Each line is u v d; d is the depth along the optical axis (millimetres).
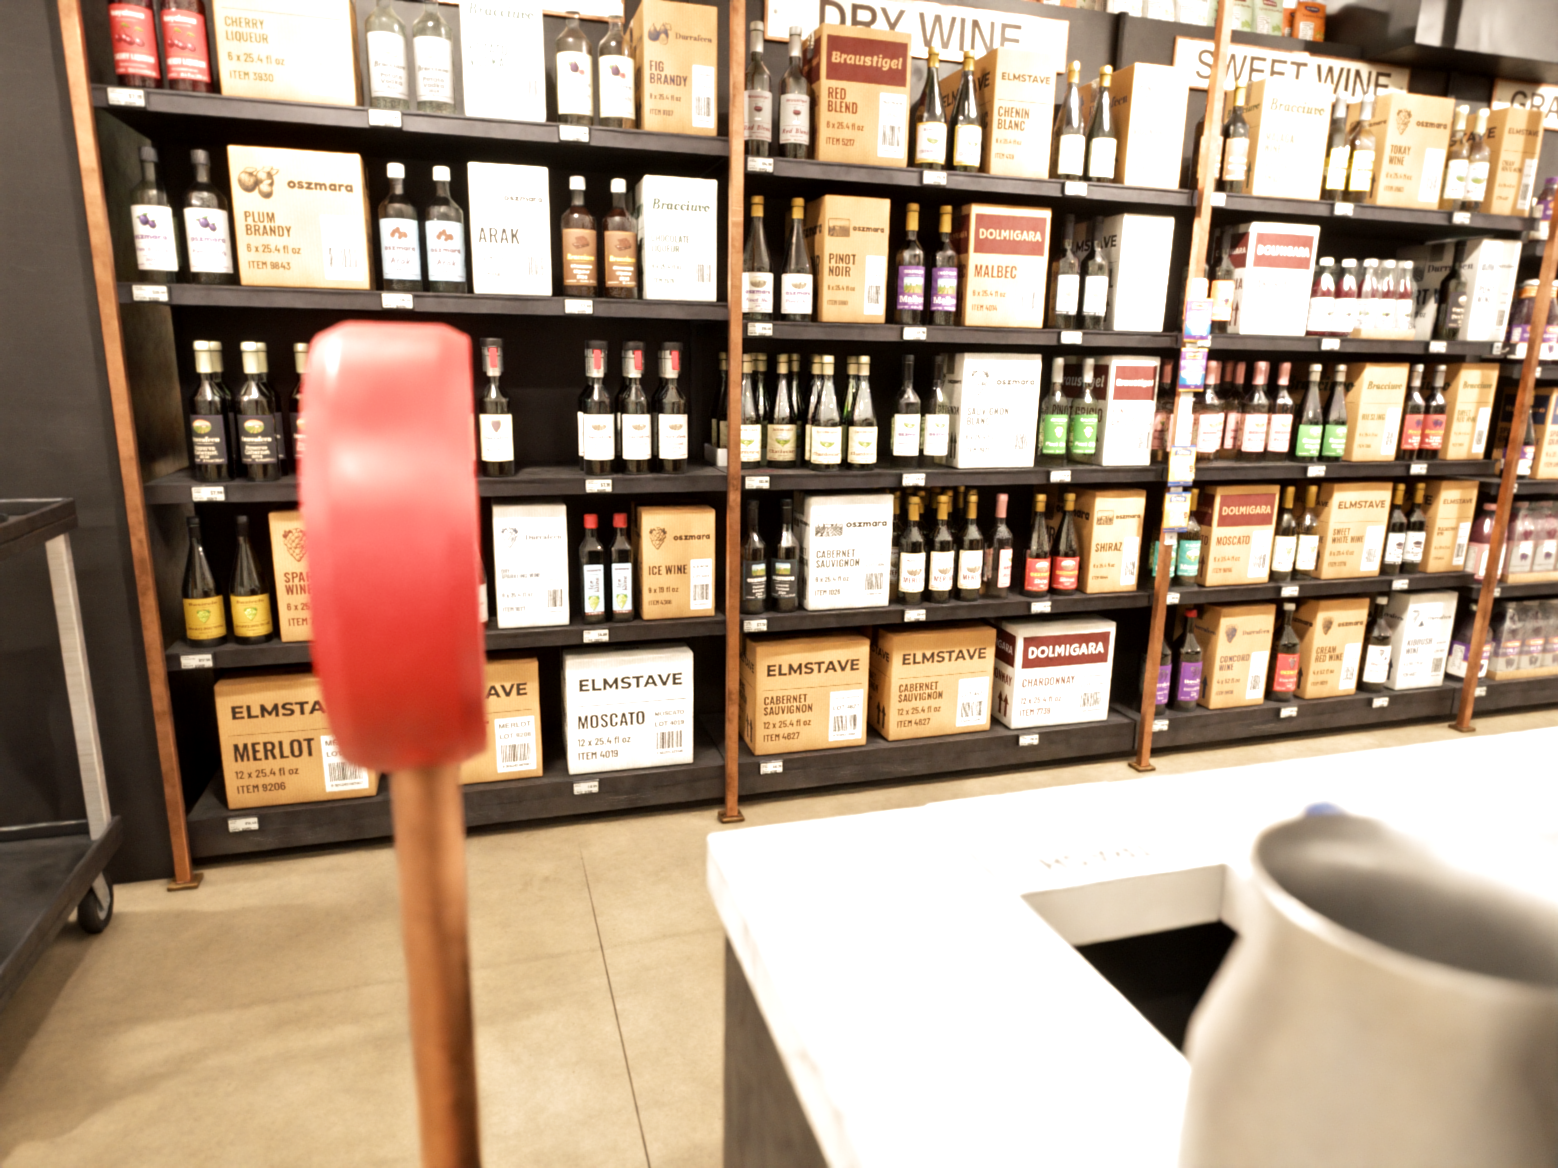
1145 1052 453
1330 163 2810
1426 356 3443
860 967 511
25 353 1970
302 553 2231
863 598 2670
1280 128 2721
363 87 2386
